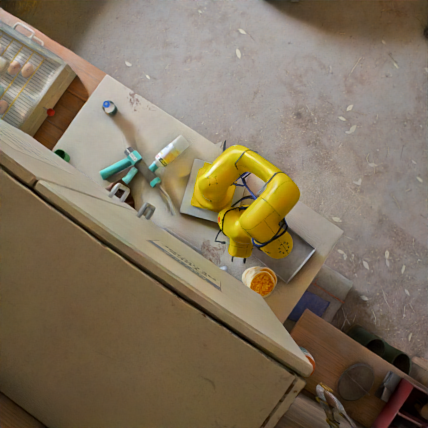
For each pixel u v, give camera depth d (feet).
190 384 1.354
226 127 7.748
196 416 1.346
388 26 7.881
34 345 1.365
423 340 7.449
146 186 4.706
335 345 4.698
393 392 4.632
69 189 1.763
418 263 7.552
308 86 7.796
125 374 1.357
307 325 4.717
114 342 1.365
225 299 1.614
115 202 2.666
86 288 1.378
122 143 4.742
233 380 1.354
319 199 7.642
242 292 2.408
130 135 4.748
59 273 1.382
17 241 1.390
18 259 1.386
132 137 4.746
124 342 1.365
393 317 7.485
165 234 2.864
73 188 1.835
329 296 7.194
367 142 7.716
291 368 1.371
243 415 1.345
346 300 7.514
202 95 7.794
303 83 7.801
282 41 7.863
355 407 4.643
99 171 4.721
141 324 1.369
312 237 4.655
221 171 3.728
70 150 4.740
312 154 7.704
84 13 7.934
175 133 4.746
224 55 7.848
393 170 7.676
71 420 1.346
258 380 1.354
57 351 1.363
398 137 7.720
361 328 7.164
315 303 6.989
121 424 1.345
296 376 1.359
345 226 7.608
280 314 4.598
